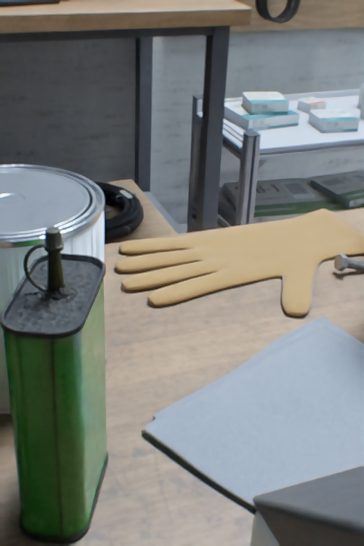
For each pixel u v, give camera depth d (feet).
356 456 1.358
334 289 1.933
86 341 1.061
